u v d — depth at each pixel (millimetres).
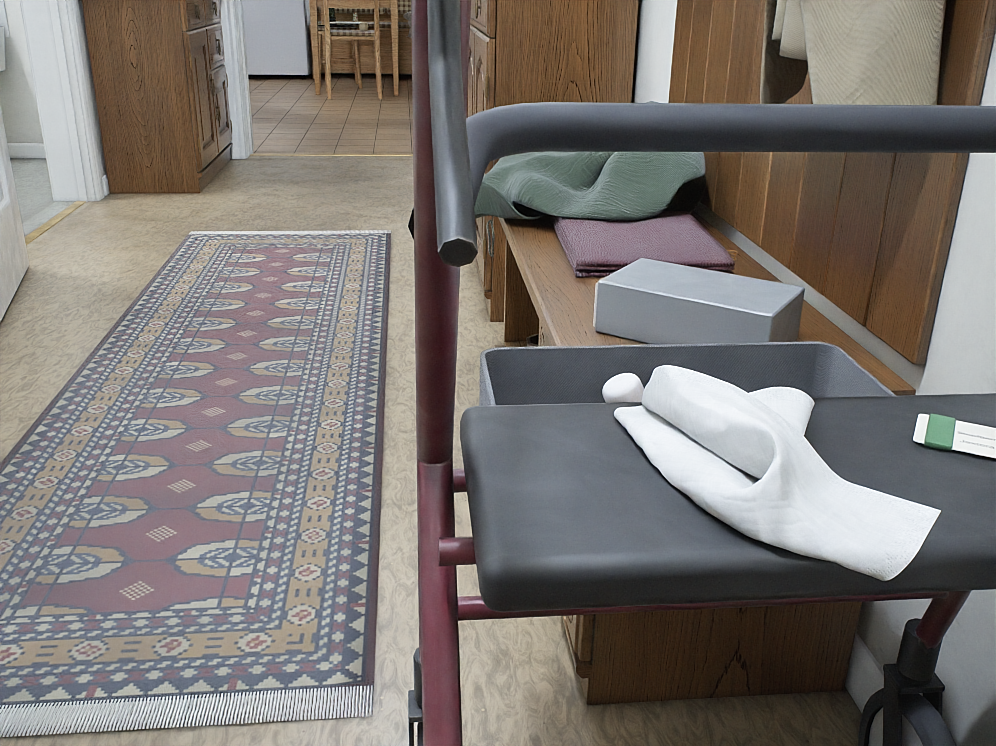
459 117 341
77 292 2658
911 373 1078
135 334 2345
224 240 3179
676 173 1606
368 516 1580
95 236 3217
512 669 1247
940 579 533
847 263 1195
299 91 7253
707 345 981
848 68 990
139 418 1907
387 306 2581
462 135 335
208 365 2170
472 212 312
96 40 3606
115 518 1559
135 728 1131
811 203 1297
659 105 624
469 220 306
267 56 7872
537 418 671
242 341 2315
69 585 1387
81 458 1747
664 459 597
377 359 2224
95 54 3625
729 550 522
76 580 1399
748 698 1206
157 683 1200
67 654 1248
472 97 2758
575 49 2250
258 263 2936
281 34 7816
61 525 1536
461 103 349
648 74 2205
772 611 1159
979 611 957
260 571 1429
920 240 1024
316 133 5374
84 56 3613
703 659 1178
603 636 1148
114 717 1151
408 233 3338
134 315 2473
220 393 2028
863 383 923
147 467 1720
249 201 3752
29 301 2579
